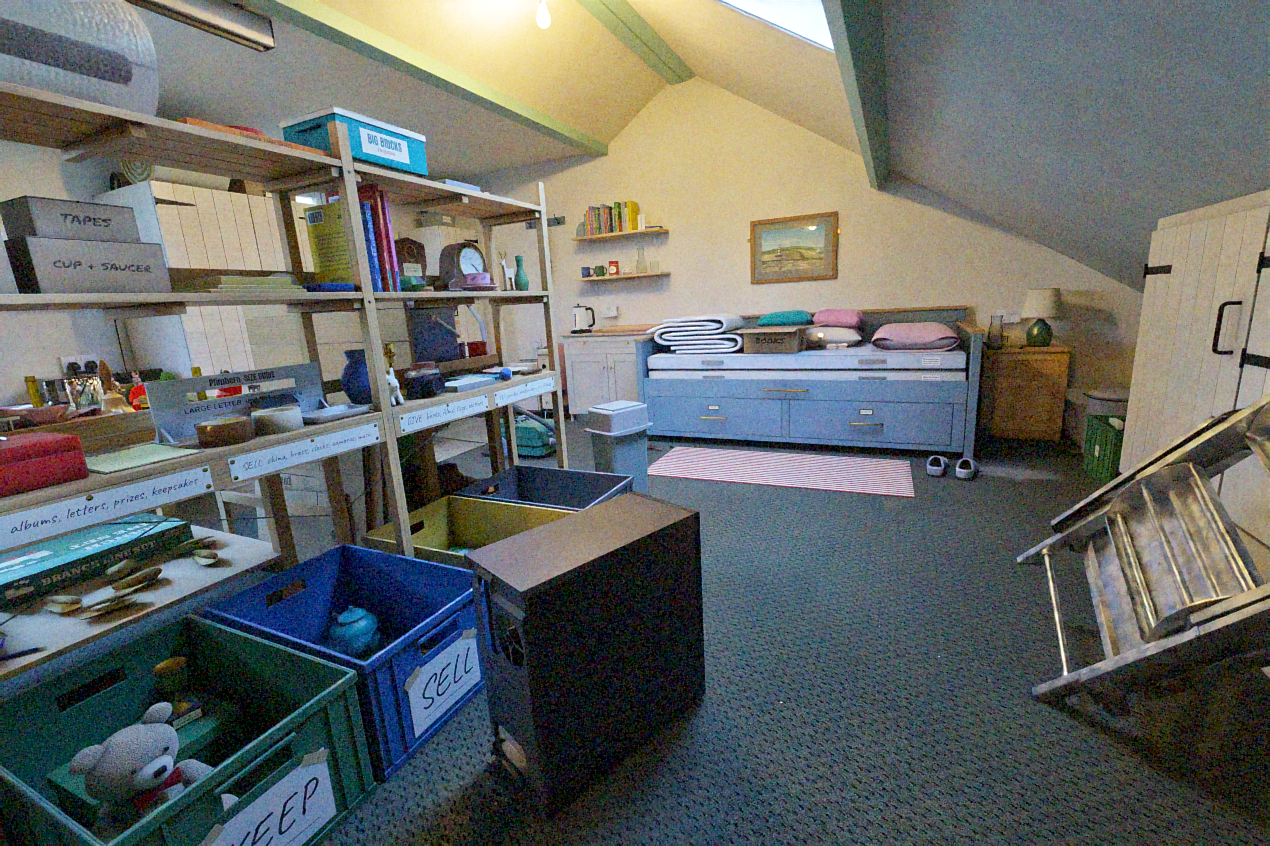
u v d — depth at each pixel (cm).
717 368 350.8
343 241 147.1
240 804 87.0
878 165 304.8
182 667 111.9
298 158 125.0
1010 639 146.5
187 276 129.6
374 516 198.0
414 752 119.1
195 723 113.1
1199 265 161.0
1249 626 91.6
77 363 298.3
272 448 121.3
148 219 286.3
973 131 207.7
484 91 308.0
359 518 198.8
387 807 106.8
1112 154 164.1
